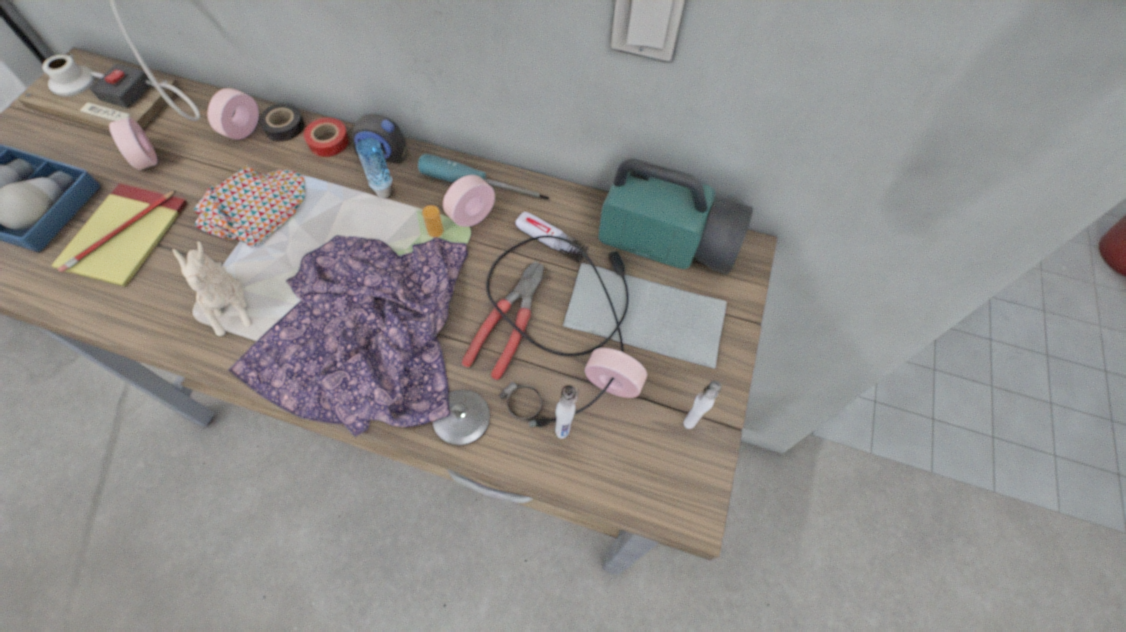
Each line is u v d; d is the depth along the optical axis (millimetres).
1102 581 1394
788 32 597
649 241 788
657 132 760
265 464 1492
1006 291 1771
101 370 1605
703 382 735
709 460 689
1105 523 1457
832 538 1429
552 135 825
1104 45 519
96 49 1003
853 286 889
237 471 1482
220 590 1354
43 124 924
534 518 1439
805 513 1455
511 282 800
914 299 870
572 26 670
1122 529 1451
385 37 773
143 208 839
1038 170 637
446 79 801
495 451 690
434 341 755
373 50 799
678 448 695
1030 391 1619
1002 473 1511
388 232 834
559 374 737
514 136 852
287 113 927
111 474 1474
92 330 756
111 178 875
